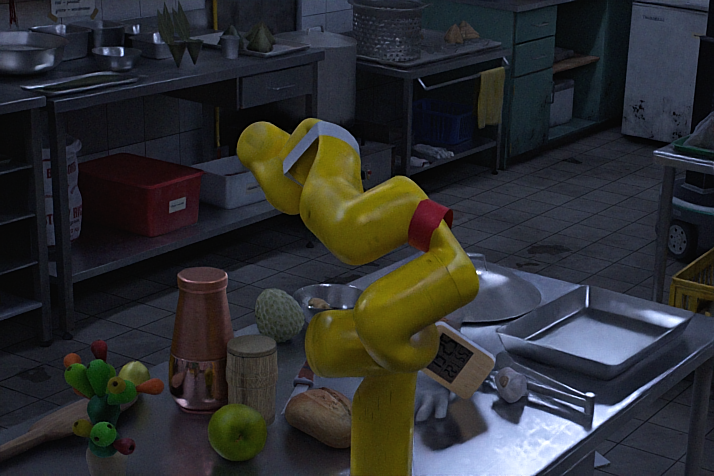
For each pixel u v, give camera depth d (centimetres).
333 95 611.5
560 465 244.3
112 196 529.3
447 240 184.6
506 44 721.5
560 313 304.8
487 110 695.1
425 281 182.4
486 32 725.3
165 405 251.6
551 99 797.8
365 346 182.9
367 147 636.9
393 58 655.0
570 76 829.7
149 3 573.2
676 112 799.0
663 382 280.1
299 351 278.7
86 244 516.1
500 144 738.6
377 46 652.7
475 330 295.9
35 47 506.3
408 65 644.1
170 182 527.0
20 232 472.3
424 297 182.1
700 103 617.8
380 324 180.7
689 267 482.5
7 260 470.7
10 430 238.7
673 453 438.2
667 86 797.5
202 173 542.2
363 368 199.1
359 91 711.2
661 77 797.9
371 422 213.4
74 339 490.3
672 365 285.4
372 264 586.1
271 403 245.7
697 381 312.5
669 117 801.8
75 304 520.9
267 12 636.2
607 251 624.8
